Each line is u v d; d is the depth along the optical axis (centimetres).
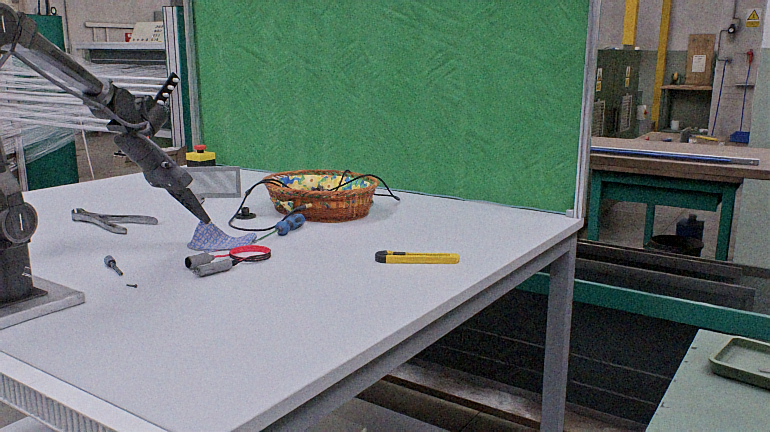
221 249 135.0
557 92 162.5
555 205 167.9
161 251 134.6
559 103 162.8
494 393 220.2
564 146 164.0
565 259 162.4
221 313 103.1
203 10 224.7
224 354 89.2
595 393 203.4
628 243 465.5
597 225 287.2
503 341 217.2
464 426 237.8
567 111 162.0
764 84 227.8
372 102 193.3
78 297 106.3
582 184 160.2
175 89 313.9
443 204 176.9
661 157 173.1
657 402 193.9
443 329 111.7
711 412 84.2
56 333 95.7
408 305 106.6
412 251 135.3
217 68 227.0
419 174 189.6
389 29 185.0
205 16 224.8
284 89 211.0
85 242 140.7
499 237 145.8
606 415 202.7
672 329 186.5
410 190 192.1
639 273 187.8
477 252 134.9
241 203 162.6
